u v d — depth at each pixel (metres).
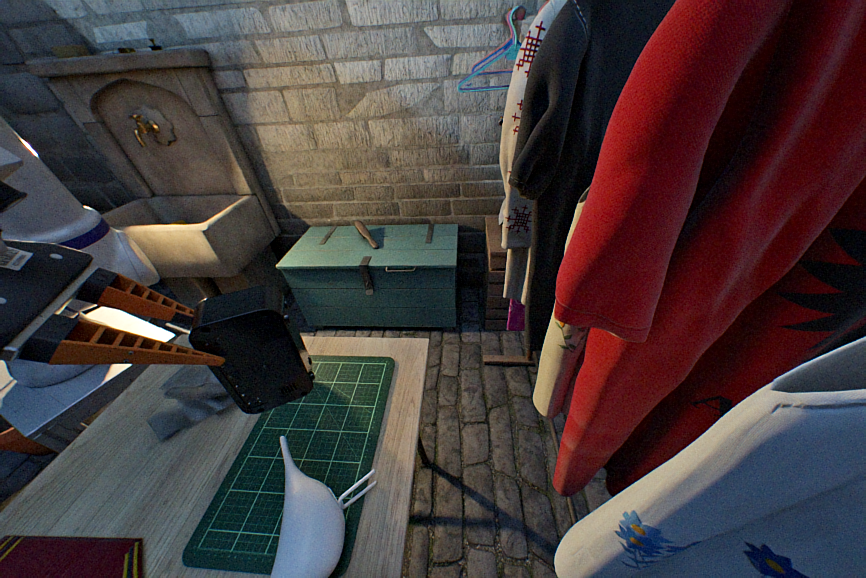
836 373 0.137
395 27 1.186
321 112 1.400
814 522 0.151
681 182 0.154
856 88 0.130
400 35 1.199
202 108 1.337
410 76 1.285
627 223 0.169
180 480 0.473
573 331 0.385
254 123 1.454
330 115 1.406
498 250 1.346
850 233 0.177
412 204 1.668
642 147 0.153
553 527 0.979
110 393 0.726
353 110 1.387
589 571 0.284
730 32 0.122
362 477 0.459
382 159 1.522
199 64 1.242
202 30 1.234
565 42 0.341
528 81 0.387
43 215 0.596
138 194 1.642
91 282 0.223
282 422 0.538
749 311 0.234
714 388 0.275
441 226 1.688
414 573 0.911
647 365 0.257
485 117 1.365
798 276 0.202
